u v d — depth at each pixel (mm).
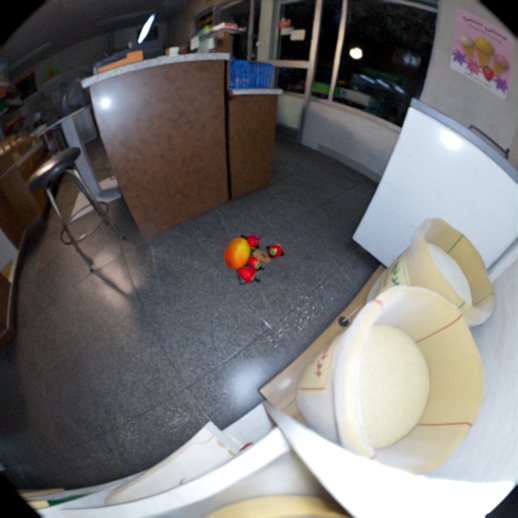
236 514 88
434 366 310
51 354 508
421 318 338
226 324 749
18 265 739
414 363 320
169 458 263
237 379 620
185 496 115
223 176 1078
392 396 274
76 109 2069
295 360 568
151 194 839
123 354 615
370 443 232
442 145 403
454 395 205
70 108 628
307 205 1261
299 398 423
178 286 840
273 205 1234
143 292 801
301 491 134
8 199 616
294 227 1116
